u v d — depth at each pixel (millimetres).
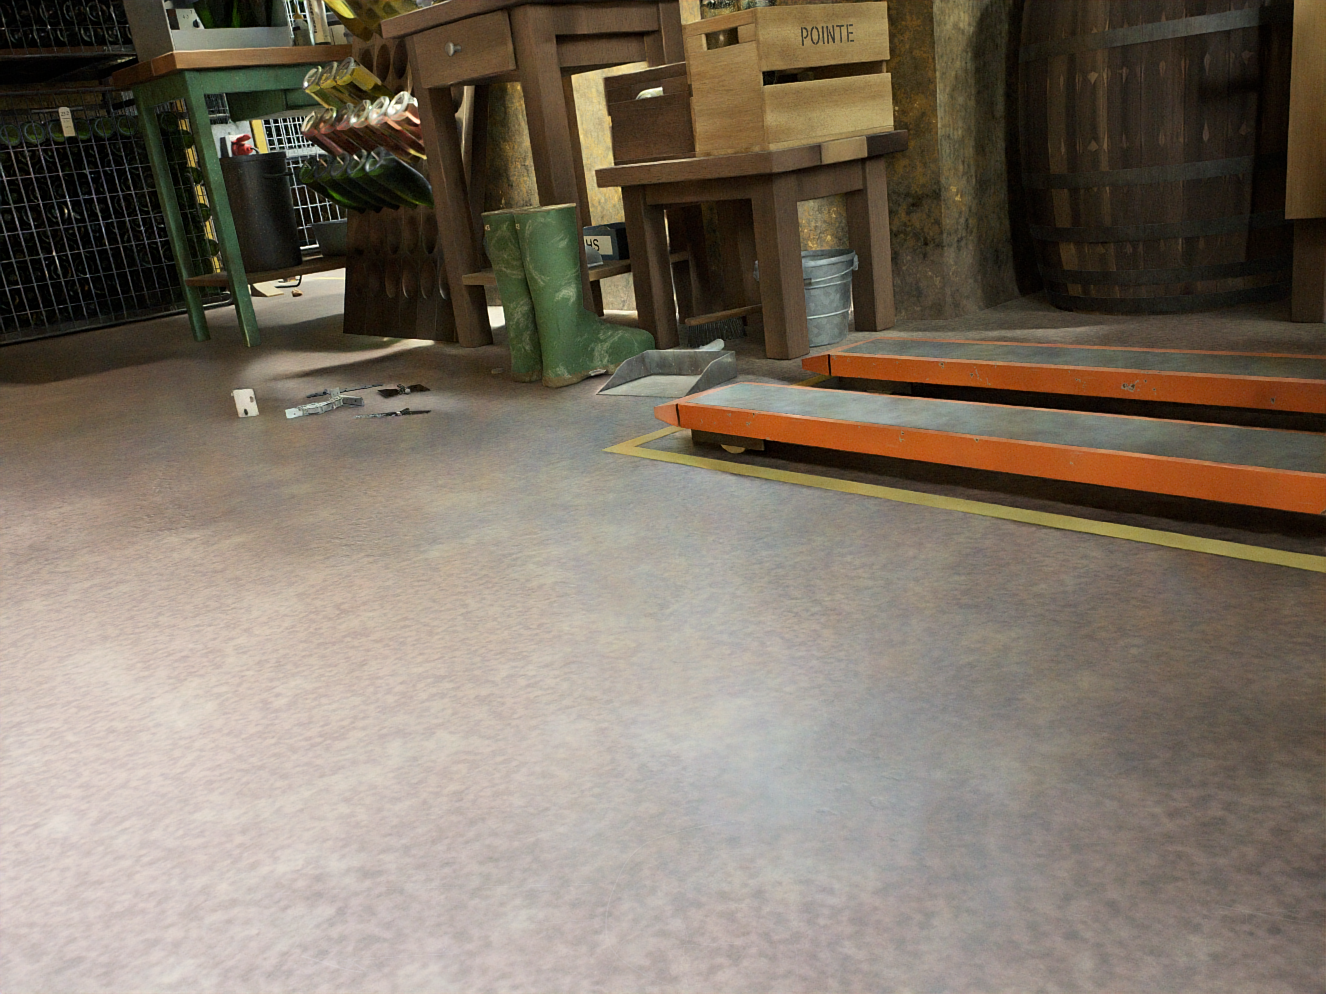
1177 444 1364
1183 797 853
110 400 3158
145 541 1818
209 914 862
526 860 875
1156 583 1212
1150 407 1847
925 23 2618
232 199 3900
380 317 3728
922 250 2779
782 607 1267
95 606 1551
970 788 895
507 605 1374
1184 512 1395
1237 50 2290
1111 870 784
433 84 3008
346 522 1782
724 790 933
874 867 816
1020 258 2956
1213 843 799
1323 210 2171
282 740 1114
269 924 840
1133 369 1736
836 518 1524
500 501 1790
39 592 1640
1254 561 1235
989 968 710
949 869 804
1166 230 2434
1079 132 2472
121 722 1197
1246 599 1151
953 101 2681
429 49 2977
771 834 868
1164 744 922
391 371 3066
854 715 1023
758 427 1771
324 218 8532
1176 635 1096
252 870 909
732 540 1492
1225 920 726
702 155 2549
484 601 1396
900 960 725
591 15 2827
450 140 3130
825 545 1434
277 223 3968
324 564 1602
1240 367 1668
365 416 2531
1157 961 700
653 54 3010
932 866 810
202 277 4054
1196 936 716
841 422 1651
